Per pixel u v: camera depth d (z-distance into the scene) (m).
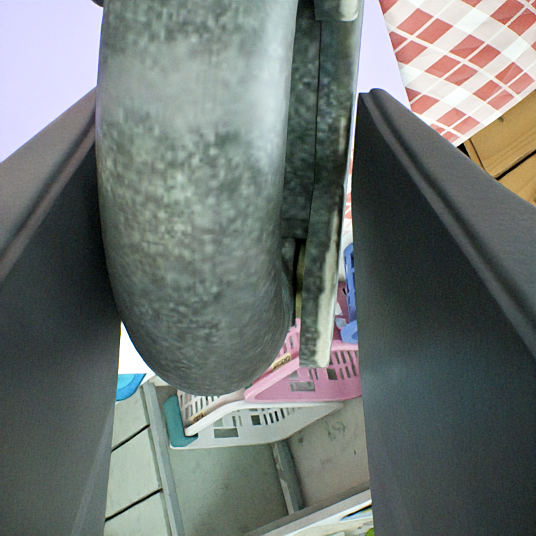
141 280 0.054
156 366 0.063
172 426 2.455
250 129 0.050
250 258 0.054
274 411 2.816
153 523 2.593
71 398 0.059
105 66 0.051
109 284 0.071
